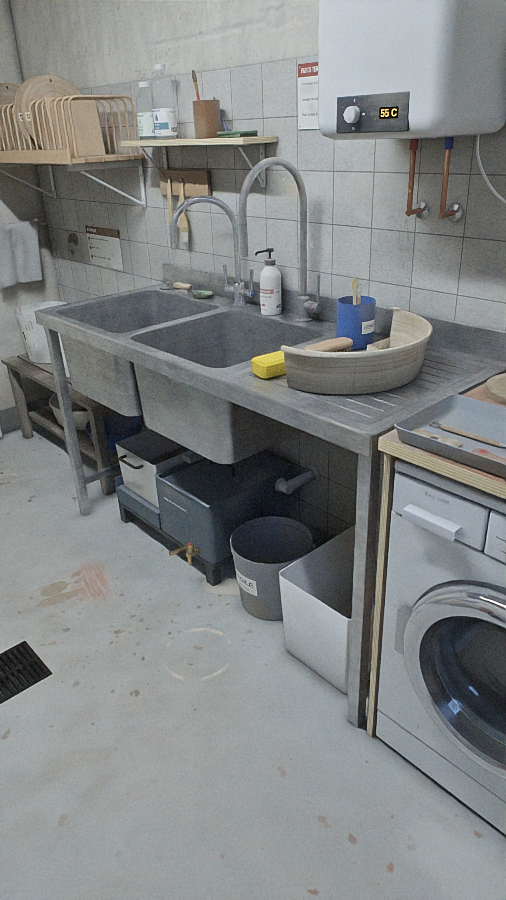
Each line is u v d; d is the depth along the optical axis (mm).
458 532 1242
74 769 1651
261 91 1977
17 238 3182
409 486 1297
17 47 2991
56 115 2335
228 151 2171
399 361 1496
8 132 2851
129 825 1512
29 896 1379
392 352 1461
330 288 2036
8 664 1990
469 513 1207
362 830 1480
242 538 2201
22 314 3257
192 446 1937
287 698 1830
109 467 2780
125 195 2552
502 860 1408
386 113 1357
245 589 2095
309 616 1818
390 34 1294
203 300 2399
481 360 1685
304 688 1860
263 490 2292
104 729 1759
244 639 2049
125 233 2816
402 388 1538
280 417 1494
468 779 1472
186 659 1981
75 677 1932
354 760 1643
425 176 1664
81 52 2625
